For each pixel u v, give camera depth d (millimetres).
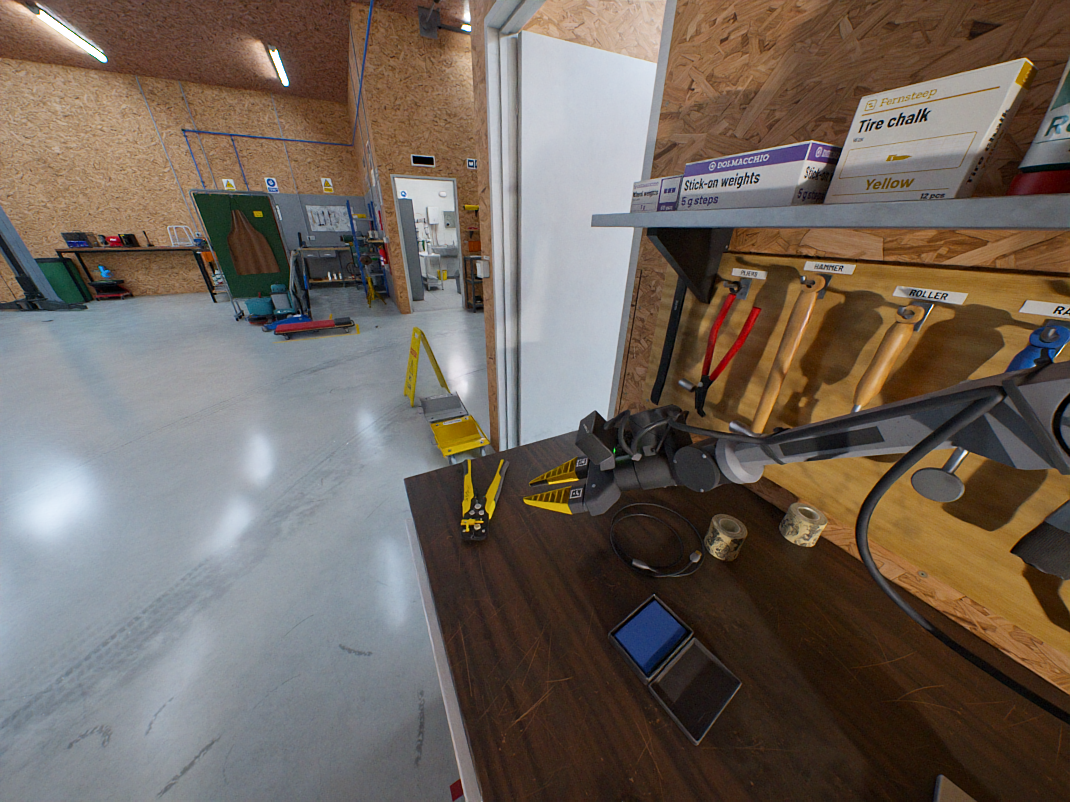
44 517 1693
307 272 8174
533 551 527
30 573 1419
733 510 606
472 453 2207
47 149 5830
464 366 3588
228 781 892
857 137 331
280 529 1641
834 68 436
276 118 6897
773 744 330
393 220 5088
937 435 201
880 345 412
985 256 361
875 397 454
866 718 348
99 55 5098
